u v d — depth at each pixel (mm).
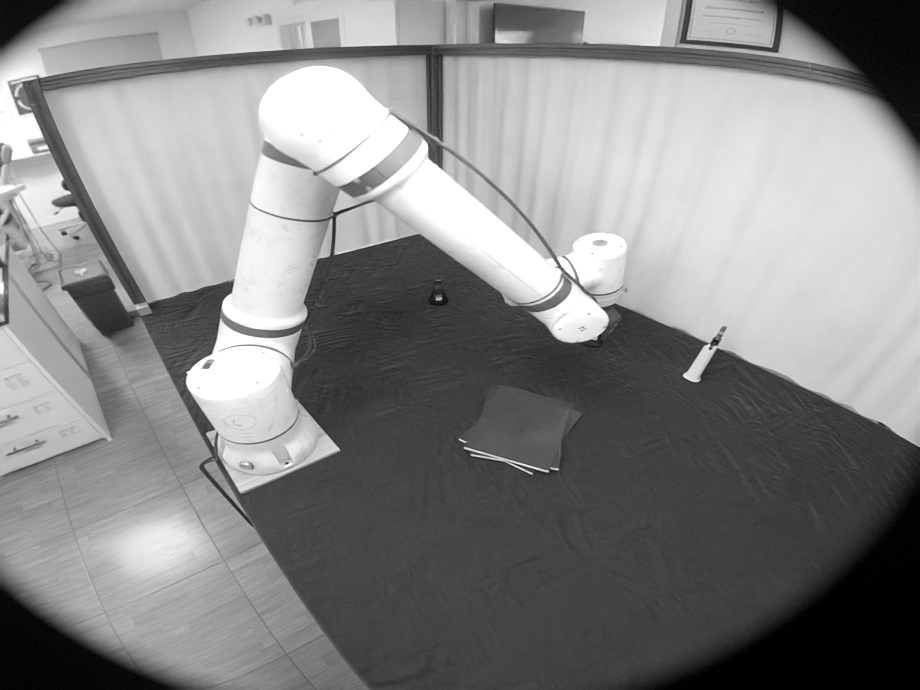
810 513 760
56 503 1686
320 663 1196
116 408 2189
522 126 1395
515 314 1397
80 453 1928
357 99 489
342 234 1788
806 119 803
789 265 984
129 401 2234
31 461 1805
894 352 868
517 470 896
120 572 1441
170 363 1221
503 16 2156
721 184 1011
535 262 700
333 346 1274
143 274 1449
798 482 826
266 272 773
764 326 1095
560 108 1257
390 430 997
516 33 2267
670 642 584
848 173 793
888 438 897
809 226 910
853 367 957
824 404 1011
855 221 828
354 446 960
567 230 1462
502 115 1427
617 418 1010
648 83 1026
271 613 1339
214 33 3948
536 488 857
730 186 1001
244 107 1294
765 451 902
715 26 1205
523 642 607
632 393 1079
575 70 1152
